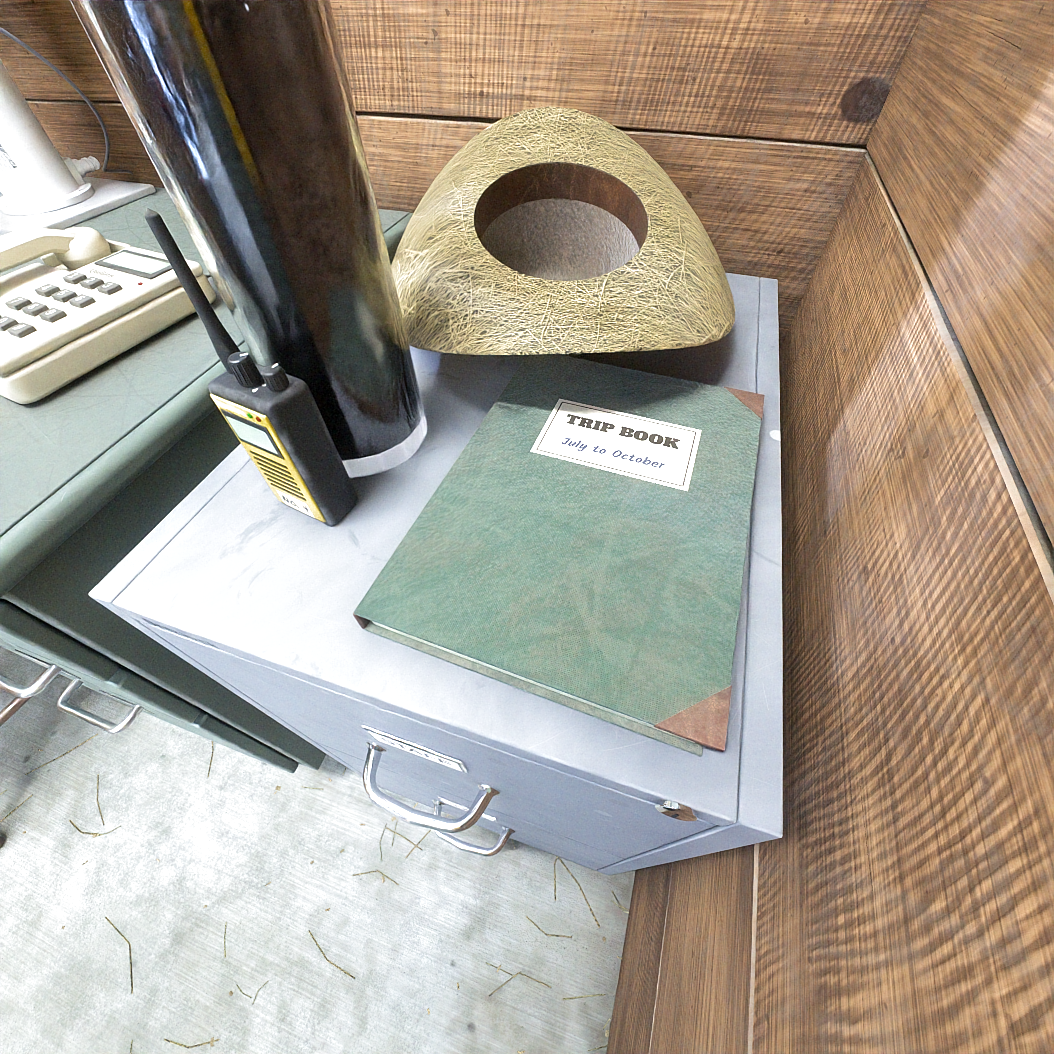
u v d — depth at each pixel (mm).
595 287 373
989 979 149
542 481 342
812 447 446
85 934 744
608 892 776
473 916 758
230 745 651
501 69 542
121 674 450
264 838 827
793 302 633
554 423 381
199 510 362
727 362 476
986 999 148
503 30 516
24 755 913
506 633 268
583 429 376
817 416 452
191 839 826
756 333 510
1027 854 148
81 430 377
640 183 450
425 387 456
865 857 226
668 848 360
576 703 265
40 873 794
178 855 811
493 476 345
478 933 745
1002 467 201
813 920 254
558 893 776
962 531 216
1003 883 153
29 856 810
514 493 335
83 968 718
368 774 406
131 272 454
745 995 306
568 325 344
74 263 483
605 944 734
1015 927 145
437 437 410
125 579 323
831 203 541
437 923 753
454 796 563
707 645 262
